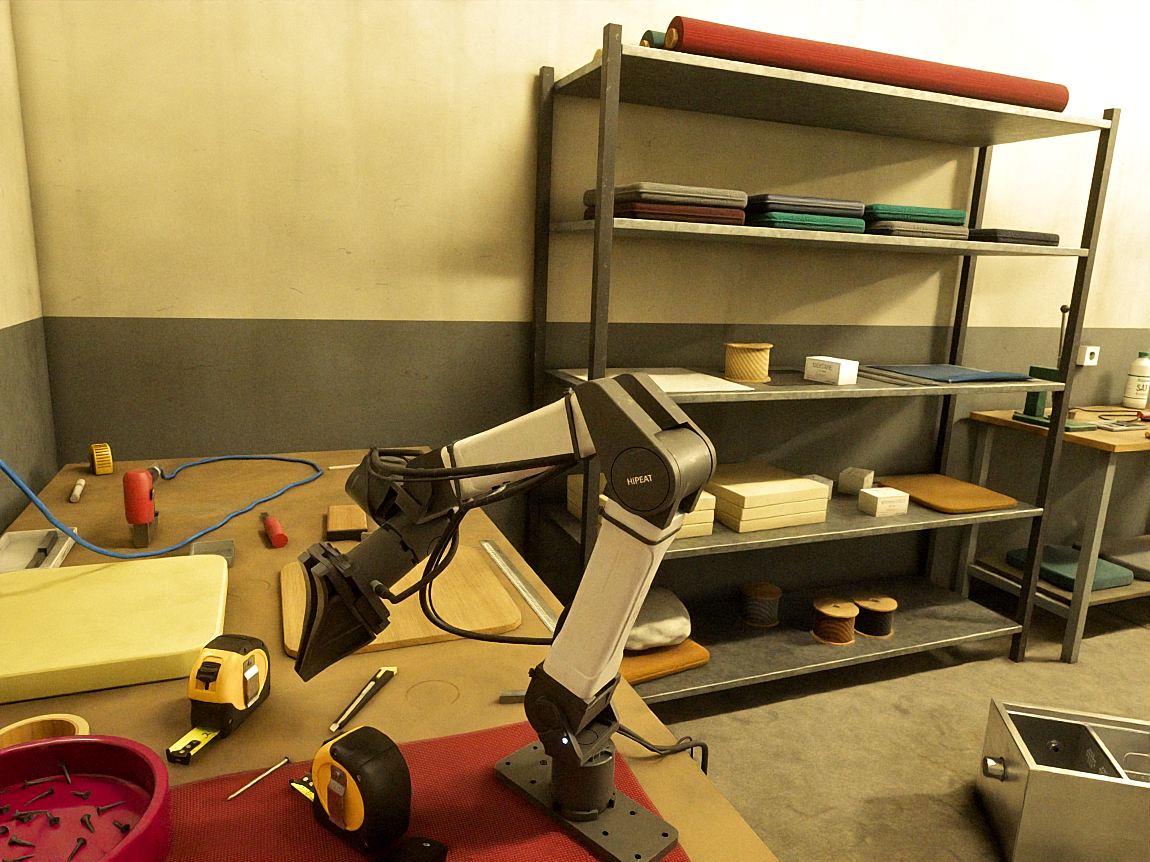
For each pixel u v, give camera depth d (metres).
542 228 2.322
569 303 2.462
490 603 1.200
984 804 2.054
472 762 0.837
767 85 2.074
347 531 1.467
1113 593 2.982
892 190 2.835
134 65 1.909
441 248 2.278
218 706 0.853
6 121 1.734
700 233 2.013
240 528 1.511
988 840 1.947
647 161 2.459
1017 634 2.848
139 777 0.747
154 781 0.702
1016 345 3.237
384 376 2.295
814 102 2.258
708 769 2.178
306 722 0.897
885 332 2.963
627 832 0.727
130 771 0.753
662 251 2.544
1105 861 1.783
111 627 1.018
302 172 2.098
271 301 2.137
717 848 0.729
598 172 1.891
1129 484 3.713
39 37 1.829
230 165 2.031
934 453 3.193
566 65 2.300
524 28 2.234
